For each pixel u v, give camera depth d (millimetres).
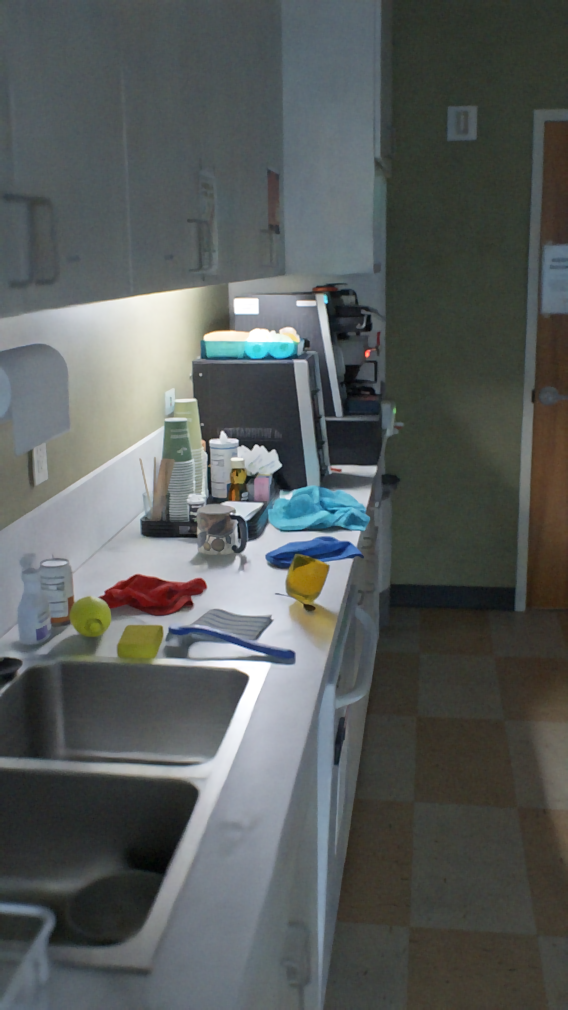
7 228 1256
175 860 1229
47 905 1465
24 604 1916
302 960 1721
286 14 3451
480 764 3377
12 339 2054
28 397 1777
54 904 1466
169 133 2016
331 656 1933
